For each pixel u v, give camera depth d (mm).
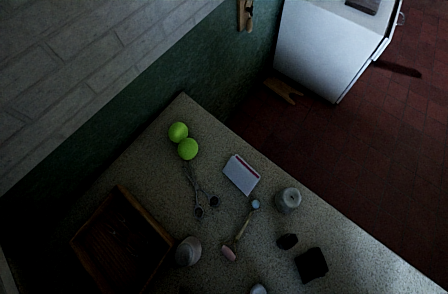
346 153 1427
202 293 471
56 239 531
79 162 565
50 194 523
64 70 431
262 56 1618
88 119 534
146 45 604
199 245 519
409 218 1165
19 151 412
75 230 547
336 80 1472
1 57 329
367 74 1842
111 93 566
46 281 474
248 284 482
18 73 360
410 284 471
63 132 486
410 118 1570
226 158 685
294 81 1817
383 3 1235
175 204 597
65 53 419
